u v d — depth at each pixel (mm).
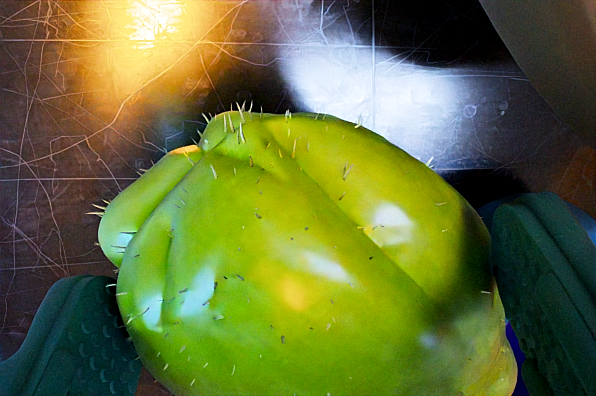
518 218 76
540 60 84
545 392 70
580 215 193
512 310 87
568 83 82
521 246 76
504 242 84
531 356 76
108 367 88
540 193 80
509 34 87
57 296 84
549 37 75
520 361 242
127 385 93
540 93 99
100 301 90
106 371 86
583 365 52
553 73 84
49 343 74
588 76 74
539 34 77
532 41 81
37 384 67
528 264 74
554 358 67
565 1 64
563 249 66
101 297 90
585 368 51
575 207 201
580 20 64
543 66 85
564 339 56
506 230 81
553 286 62
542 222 73
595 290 58
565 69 78
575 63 74
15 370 69
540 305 64
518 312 81
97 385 81
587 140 105
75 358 74
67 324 78
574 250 66
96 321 87
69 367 72
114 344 91
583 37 67
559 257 66
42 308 82
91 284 89
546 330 69
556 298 60
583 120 91
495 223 87
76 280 89
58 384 68
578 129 101
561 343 57
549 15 70
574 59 73
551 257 66
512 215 78
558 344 63
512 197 210
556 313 59
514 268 81
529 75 95
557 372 65
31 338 76
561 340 57
